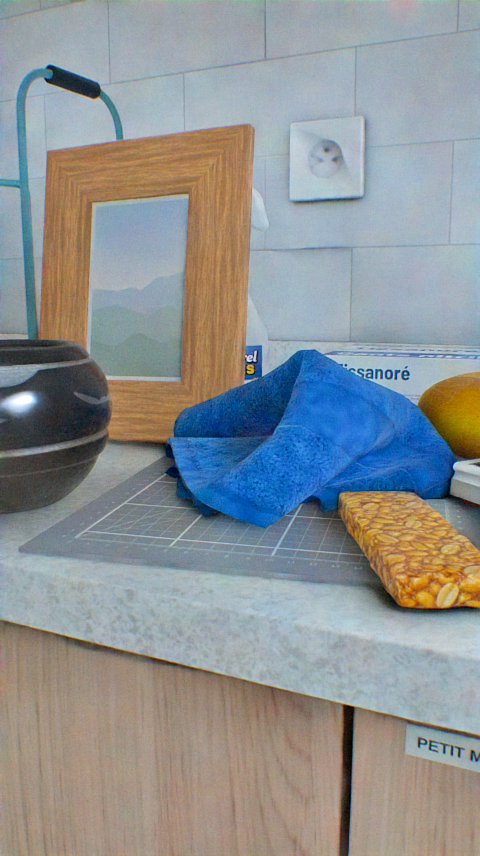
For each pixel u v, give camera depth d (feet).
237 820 1.051
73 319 1.954
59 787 1.201
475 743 0.871
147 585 0.980
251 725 1.010
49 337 1.987
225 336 1.769
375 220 2.387
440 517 1.095
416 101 2.266
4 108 2.952
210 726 1.042
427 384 1.961
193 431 1.558
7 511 1.275
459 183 2.254
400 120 2.297
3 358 1.189
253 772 1.023
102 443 1.339
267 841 1.034
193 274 1.804
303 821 1.001
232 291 1.761
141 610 0.967
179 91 2.606
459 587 0.870
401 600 0.870
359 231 2.416
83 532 1.172
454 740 0.882
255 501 1.161
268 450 1.181
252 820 1.039
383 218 2.374
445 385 1.663
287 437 1.188
